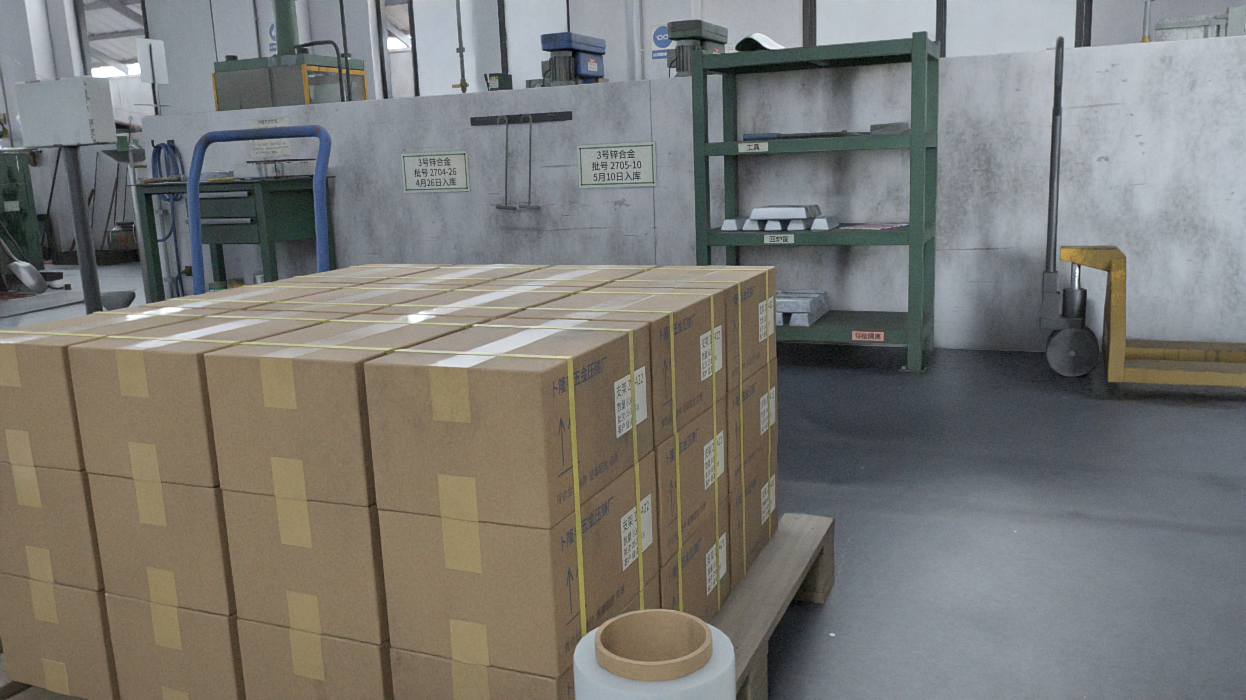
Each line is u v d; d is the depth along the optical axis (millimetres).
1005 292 4104
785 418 3246
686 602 1448
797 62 4188
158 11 10543
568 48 4880
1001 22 7419
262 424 1166
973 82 3998
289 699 1238
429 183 5095
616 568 1205
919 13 7597
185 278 5900
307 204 5217
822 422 3180
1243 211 3717
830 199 4313
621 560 1218
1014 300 4096
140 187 5157
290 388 1138
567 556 1079
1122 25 6963
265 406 1158
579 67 5001
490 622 1092
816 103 4258
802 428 3121
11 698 1413
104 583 1339
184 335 1318
